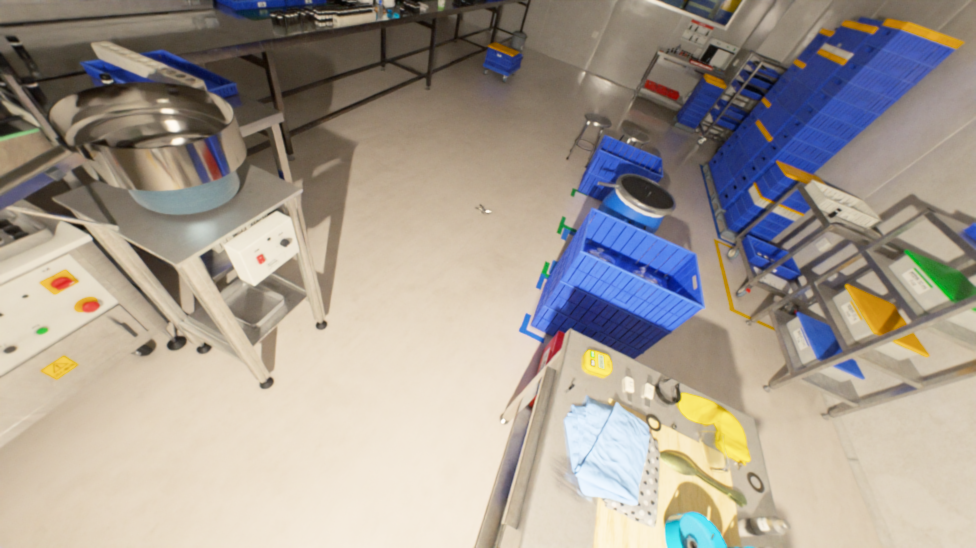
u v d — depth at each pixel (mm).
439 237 2277
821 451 1860
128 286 1120
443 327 1805
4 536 967
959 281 1588
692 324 2309
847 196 2426
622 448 752
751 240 2939
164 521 1066
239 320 1289
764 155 3228
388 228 2215
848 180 2750
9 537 968
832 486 1730
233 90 1378
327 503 1195
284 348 1525
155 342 1410
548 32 6324
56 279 924
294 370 1471
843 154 2923
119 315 1132
